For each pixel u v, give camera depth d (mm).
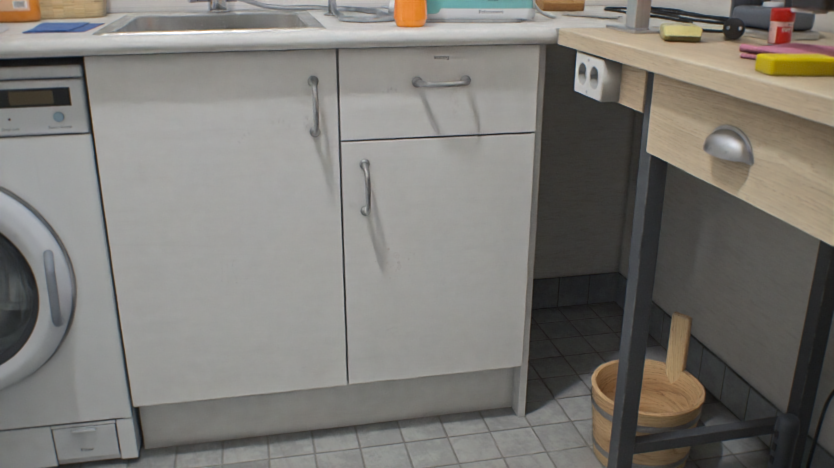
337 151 1507
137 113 1405
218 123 1442
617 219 2354
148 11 1865
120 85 1383
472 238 1631
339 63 1451
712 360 1921
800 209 896
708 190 1902
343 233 1577
